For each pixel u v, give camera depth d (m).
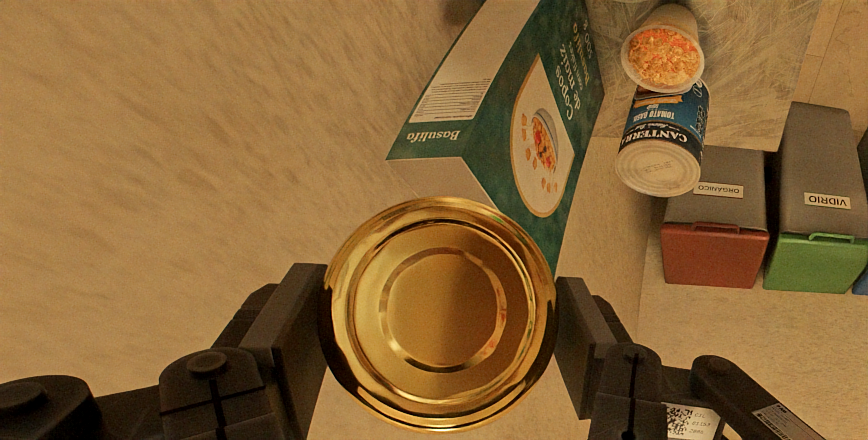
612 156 0.835
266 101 0.108
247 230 0.109
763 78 0.436
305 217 0.142
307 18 0.118
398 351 0.067
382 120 0.188
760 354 1.456
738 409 0.085
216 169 0.092
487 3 0.232
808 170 1.294
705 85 0.434
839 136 1.395
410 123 0.185
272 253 0.124
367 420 0.192
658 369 0.086
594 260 0.781
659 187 0.433
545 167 0.300
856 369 1.533
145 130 0.064
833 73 1.314
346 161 0.165
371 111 0.177
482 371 0.080
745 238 1.141
